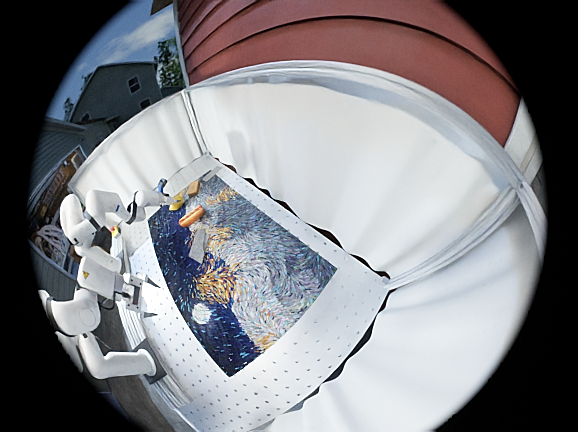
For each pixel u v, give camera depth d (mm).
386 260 423
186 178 892
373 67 188
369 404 89
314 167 421
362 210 387
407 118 169
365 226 404
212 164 963
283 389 253
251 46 325
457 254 171
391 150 232
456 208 174
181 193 800
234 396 218
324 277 502
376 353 243
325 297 459
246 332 387
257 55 344
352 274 501
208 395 198
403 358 147
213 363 299
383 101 185
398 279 377
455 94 91
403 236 331
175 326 364
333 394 184
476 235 119
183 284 477
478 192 118
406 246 332
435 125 139
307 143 375
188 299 442
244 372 291
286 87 296
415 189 245
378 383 128
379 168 279
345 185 405
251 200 743
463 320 73
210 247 584
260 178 727
